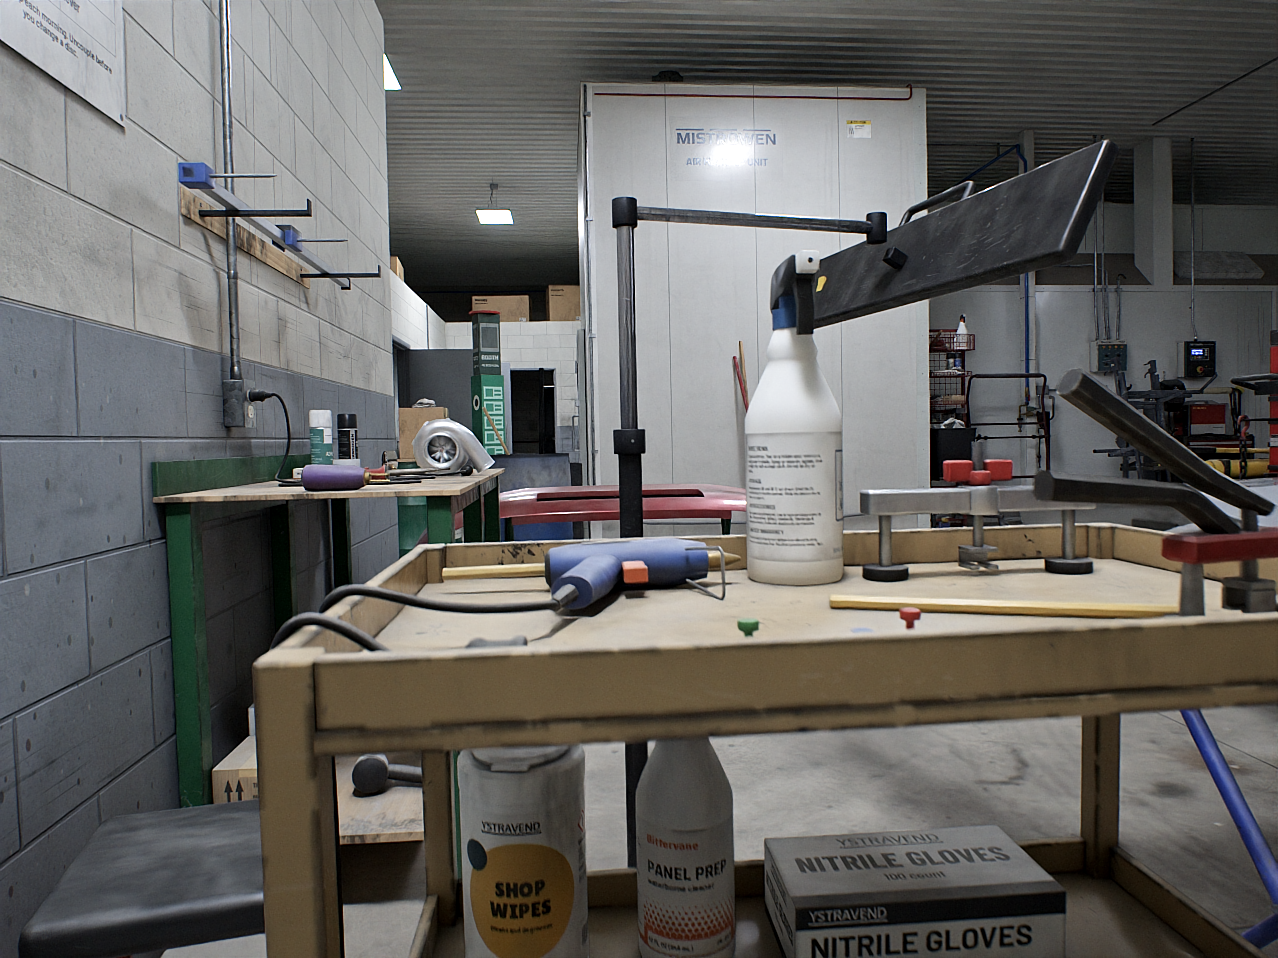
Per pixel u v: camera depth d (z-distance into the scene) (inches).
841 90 257.91
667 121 253.72
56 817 50.80
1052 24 255.21
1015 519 357.36
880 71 287.41
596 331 254.13
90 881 42.94
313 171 108.27
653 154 253.75
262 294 88.88
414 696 15.33
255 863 44.68
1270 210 382.36
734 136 255.63
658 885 28.41
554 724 15.58
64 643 52.25
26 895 47.67
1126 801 86.19
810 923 27.52
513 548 32.07
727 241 256.70
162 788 64.28
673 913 28.21
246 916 41.27
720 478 259.38
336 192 119.29
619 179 253.17
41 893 49.04
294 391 98.81
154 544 64.22
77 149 54.84
